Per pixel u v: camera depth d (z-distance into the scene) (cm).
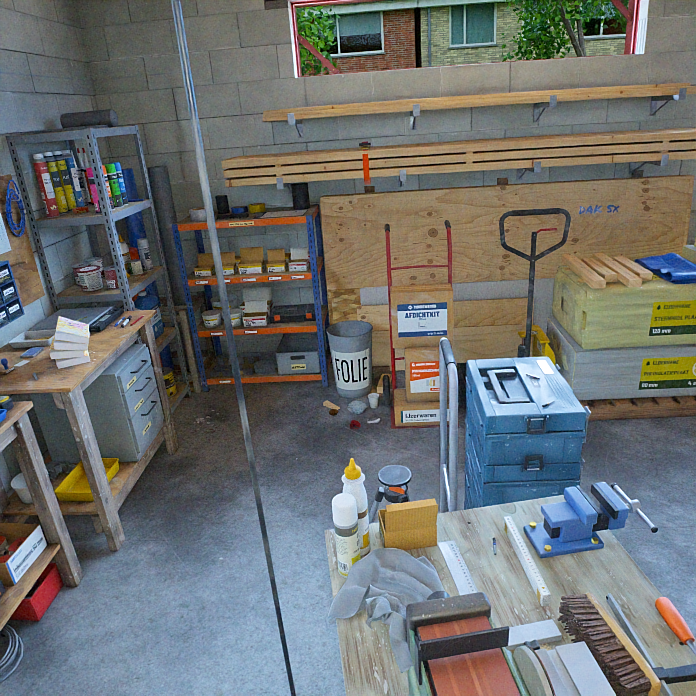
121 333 272.0
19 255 281.6
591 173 373.0
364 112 333.2
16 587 205.3
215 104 366.5
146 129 374.5
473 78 353.6
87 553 254.7
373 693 95.5
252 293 410.5
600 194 366.3
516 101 326.9
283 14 343.8
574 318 319.6
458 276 388.1
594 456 297.3
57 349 233.7
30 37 298.5
